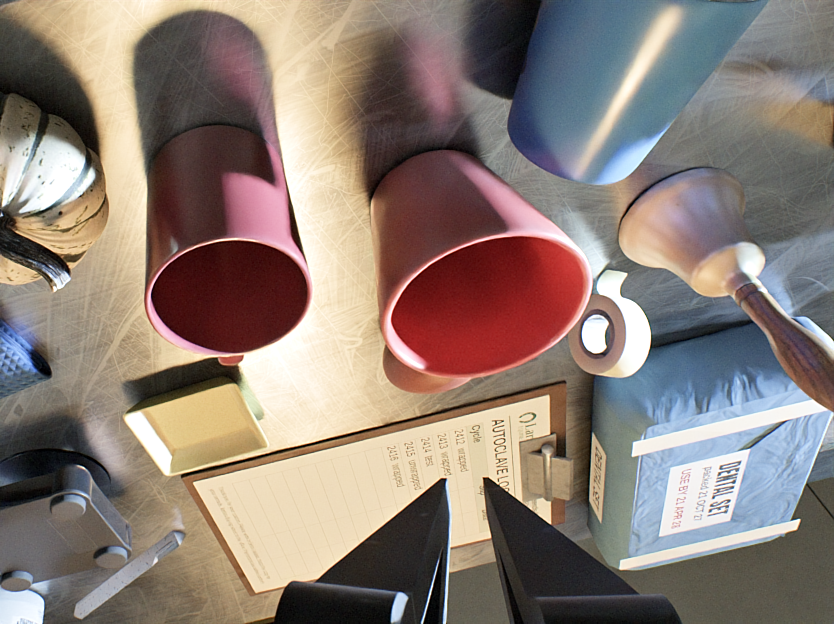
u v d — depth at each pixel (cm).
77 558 56.5
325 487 62.5
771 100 43.6
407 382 47.8
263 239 32.8
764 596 166.8
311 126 41.2
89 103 38.8
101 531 54.6
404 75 39.9
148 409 51.3
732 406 51.8
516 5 38.1
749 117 44.2
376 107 40.9
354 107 40.7
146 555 66.0
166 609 73.3
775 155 46.2
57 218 34.6
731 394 51.8
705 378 52.5
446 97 41.0
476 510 67.5
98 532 54.6
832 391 36.4
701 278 44.1
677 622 10.6
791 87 43.2
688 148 45.1
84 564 57.1
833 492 178.9
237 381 53.6
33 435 54.7
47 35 36.3
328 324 51.0
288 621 11.9
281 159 42.3
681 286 52.7
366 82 39.9
